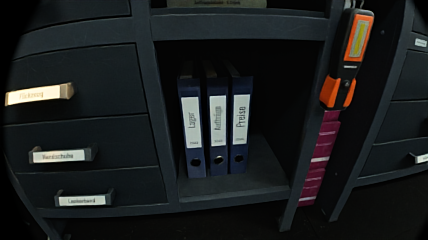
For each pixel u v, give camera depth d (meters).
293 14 0.354
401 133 0.537
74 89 0.333
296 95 0.575
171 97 0.611
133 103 0.375
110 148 0.416
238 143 0.570
